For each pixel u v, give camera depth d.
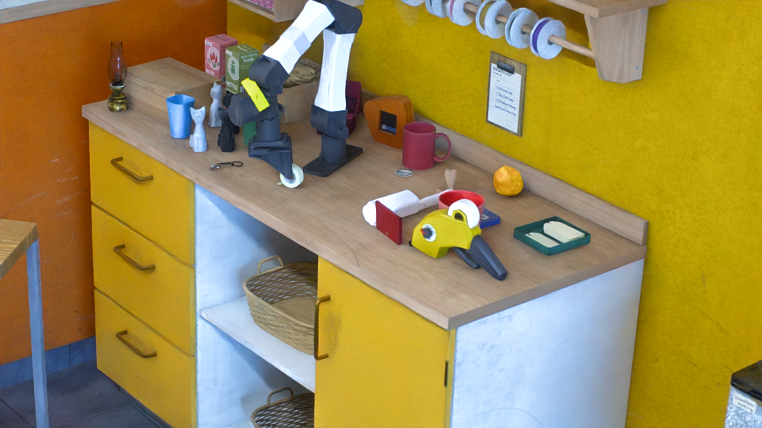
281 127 4.540
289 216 4.027
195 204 4.353
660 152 3.864
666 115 3.823
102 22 4.829
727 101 3.673
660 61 3.799
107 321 4.844
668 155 3.846
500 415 3.828
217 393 4.618
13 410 4.916
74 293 5.089
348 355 3.941
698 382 3.935
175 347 4.573
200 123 4.347
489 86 4.252
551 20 3.893
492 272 3.762
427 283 3.737
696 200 3.811
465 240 3.775
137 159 4.494
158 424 4.885
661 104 3.827
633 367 4.094
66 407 4.946
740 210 3.716
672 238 3.896
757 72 3.588
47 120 4.822
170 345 4.588
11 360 5.021
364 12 4.587
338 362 3.980
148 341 4.680
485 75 4.268
